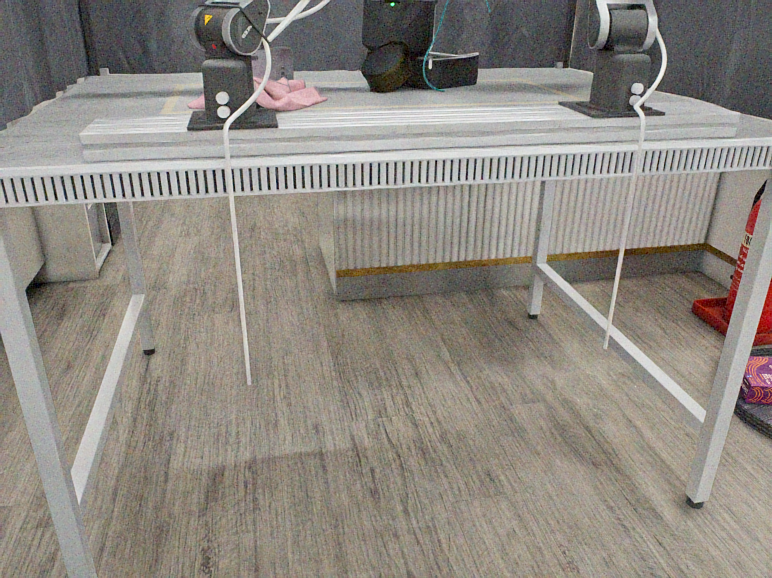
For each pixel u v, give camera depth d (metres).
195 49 1.798
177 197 0.916
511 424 1.771
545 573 1.323
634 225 2.574
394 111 1.076
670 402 1.539
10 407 1.821
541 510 1.482
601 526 1.440
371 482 1.560
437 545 1.387
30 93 1.296
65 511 1.145
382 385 1.937
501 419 1.791
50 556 1.351
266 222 3.244
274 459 1.632
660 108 1.126
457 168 0.983
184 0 1.740
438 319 2.322
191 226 3.181
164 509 1.474
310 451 1.662
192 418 1.783
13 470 1.587
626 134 1.063
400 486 1.549
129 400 1.857
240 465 1.611
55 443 1.087
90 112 1.259
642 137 1.006
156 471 1.589
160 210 3.399
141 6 1.716
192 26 0.929
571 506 1.494
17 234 2.269
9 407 1.821
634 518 1.462
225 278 2.627
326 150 0.974
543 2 1.921
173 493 1.521
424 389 1.920
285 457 1.640
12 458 1.627
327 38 1.850
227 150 0.890
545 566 1.339
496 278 2.547
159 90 1.520
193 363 2.040
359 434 1.726
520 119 1.019
